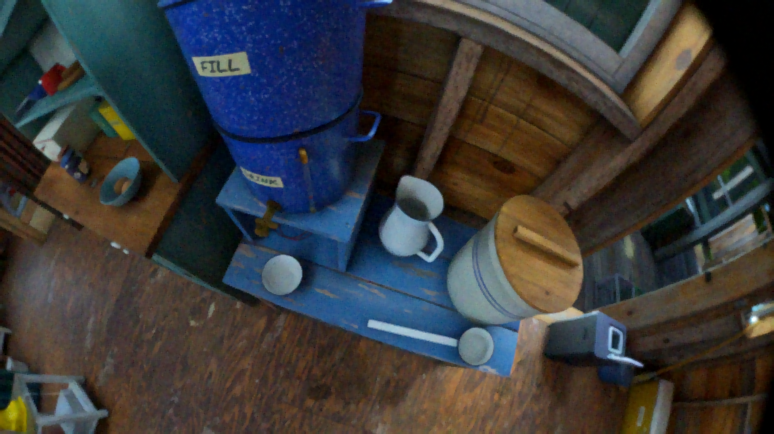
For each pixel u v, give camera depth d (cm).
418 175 66.3
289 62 20.5
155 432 109.0
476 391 116.4
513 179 67.0
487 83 43.0
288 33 17.1
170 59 32.4
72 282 136.5
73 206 54.1
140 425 109.5
